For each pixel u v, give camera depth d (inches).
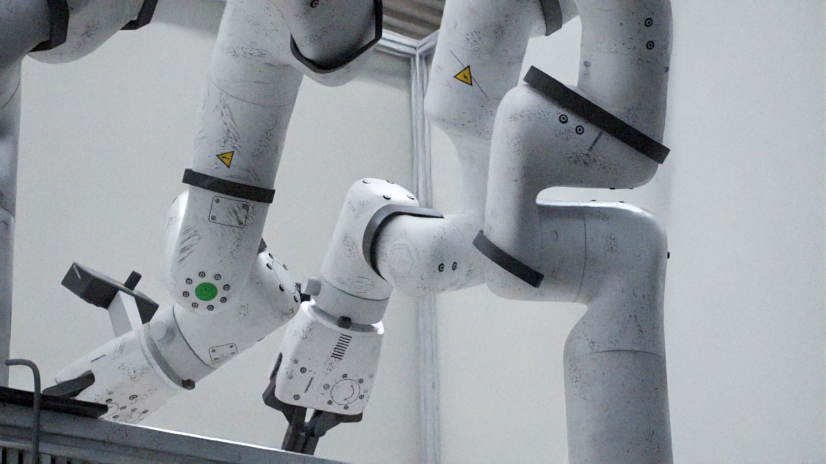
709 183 112.11
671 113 115.56
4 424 63.00
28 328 113.38
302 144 127.98
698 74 114.45
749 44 111.76
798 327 105.05
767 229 108.06
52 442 63.91
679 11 116.67
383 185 88.50
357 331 88.98
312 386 90.14
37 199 116.13
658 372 80.71
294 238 125.48
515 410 121.18
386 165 131.30
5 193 66.85
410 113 133.75
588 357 80.59
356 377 90.44
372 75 132.89
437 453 125.73
